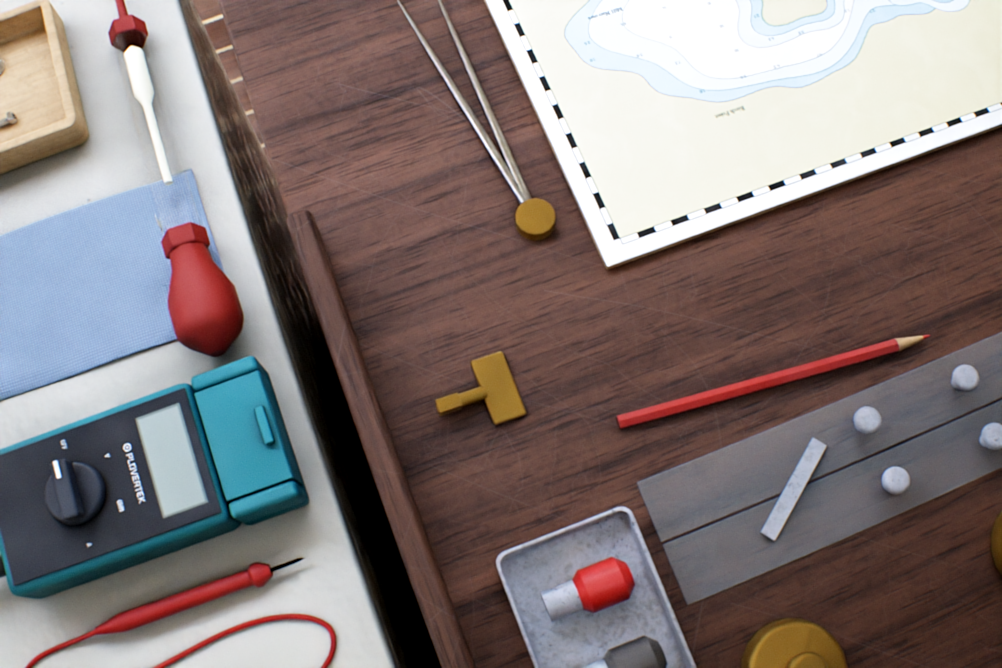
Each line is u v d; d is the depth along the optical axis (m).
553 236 0.557
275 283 0.631
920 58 0.584
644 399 0.527
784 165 0.562
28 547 0.492
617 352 0.536
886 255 0.550
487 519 0.509
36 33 0.624
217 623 0.513
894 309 0.540
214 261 0.575
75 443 0.509
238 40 0.601
